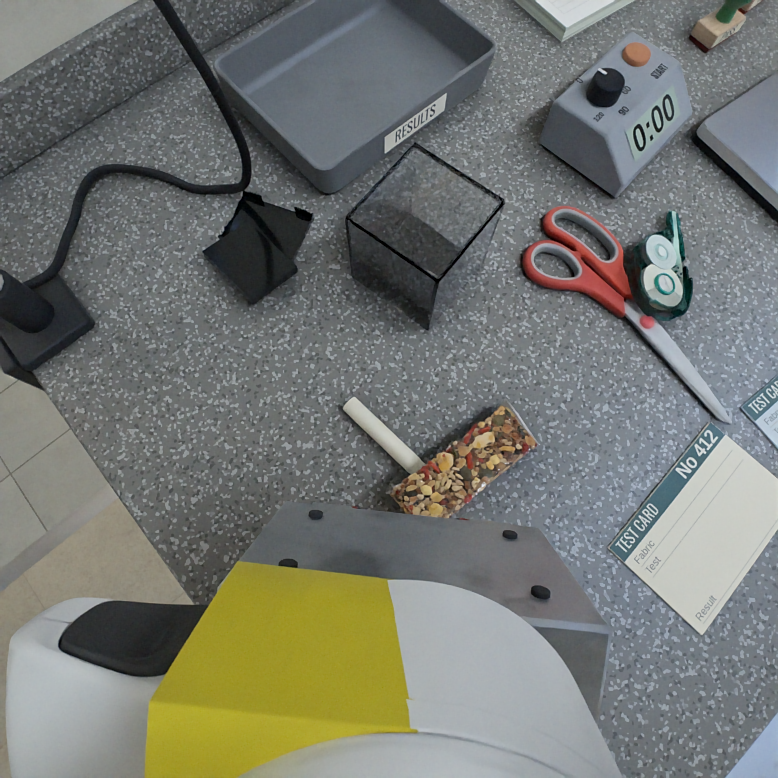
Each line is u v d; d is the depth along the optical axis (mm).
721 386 376
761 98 436
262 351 376
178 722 67
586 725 87
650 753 305
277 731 67
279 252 384
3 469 1183
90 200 410
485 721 72
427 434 360
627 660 320
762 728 309
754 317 394
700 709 312
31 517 1153
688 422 368
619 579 335
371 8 471
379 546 181
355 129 433
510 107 449
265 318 383
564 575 172
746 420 369
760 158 416
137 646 97
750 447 363
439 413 365
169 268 394
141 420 358
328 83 447
